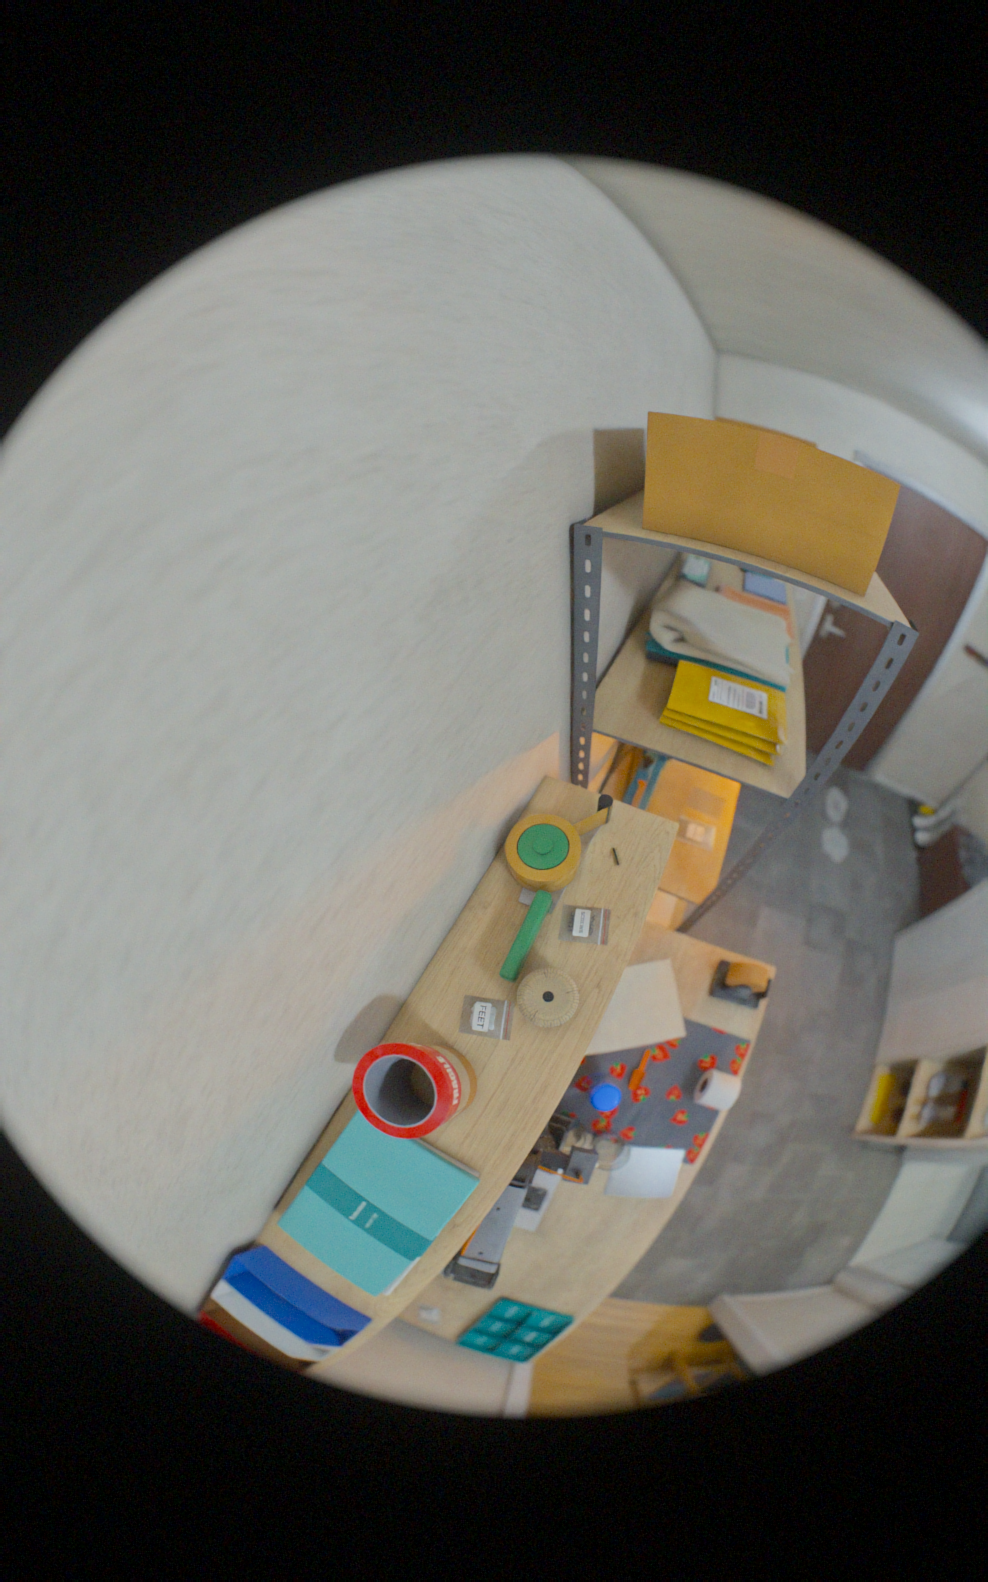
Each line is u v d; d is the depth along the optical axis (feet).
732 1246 2.303
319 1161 1.007
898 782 6.906
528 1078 1.318
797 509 0.960
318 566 0.572
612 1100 1.910
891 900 5.575
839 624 5.519
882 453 2.691
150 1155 0.289
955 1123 1.588
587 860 1.923
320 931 0.915
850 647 5.689
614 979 1.560
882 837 6.455
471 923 1.759
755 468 0.925
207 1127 0.521
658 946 3.128
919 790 6.619
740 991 2.587
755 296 0.848
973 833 4.823
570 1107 2.353
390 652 0.846
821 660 6.287
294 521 0.480
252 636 0.514
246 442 0.315
